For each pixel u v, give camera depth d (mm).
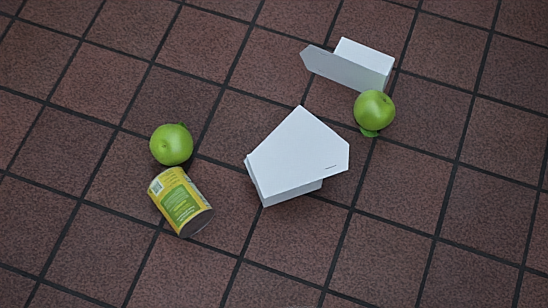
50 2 1408
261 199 1165
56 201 1221
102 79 1329
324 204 1219
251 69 1340
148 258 1177
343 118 1294
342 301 1145
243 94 1316
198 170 1247
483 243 1189
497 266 1172
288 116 1245
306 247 1185
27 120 1290
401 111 1301
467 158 1259
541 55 1355
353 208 1219
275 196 1140
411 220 1207
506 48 1362
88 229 1198
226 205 1218
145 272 1166
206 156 1262
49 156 1258
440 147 1268
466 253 1181
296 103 1307
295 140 1176
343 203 1221
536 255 1180
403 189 1232
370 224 1203
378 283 1159
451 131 1282
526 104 1308
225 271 1167
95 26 1382
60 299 1146
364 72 1253
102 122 1292
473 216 1210
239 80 1329
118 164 1252
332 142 1174
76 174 1243
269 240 1191
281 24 1385
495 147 1269
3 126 1285
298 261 1175
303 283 1161
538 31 1380
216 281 1159
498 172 1247
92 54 1354
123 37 1371
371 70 1237
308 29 1380
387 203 1220
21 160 1255
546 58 1352
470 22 1389
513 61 1349
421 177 1242
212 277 1162
